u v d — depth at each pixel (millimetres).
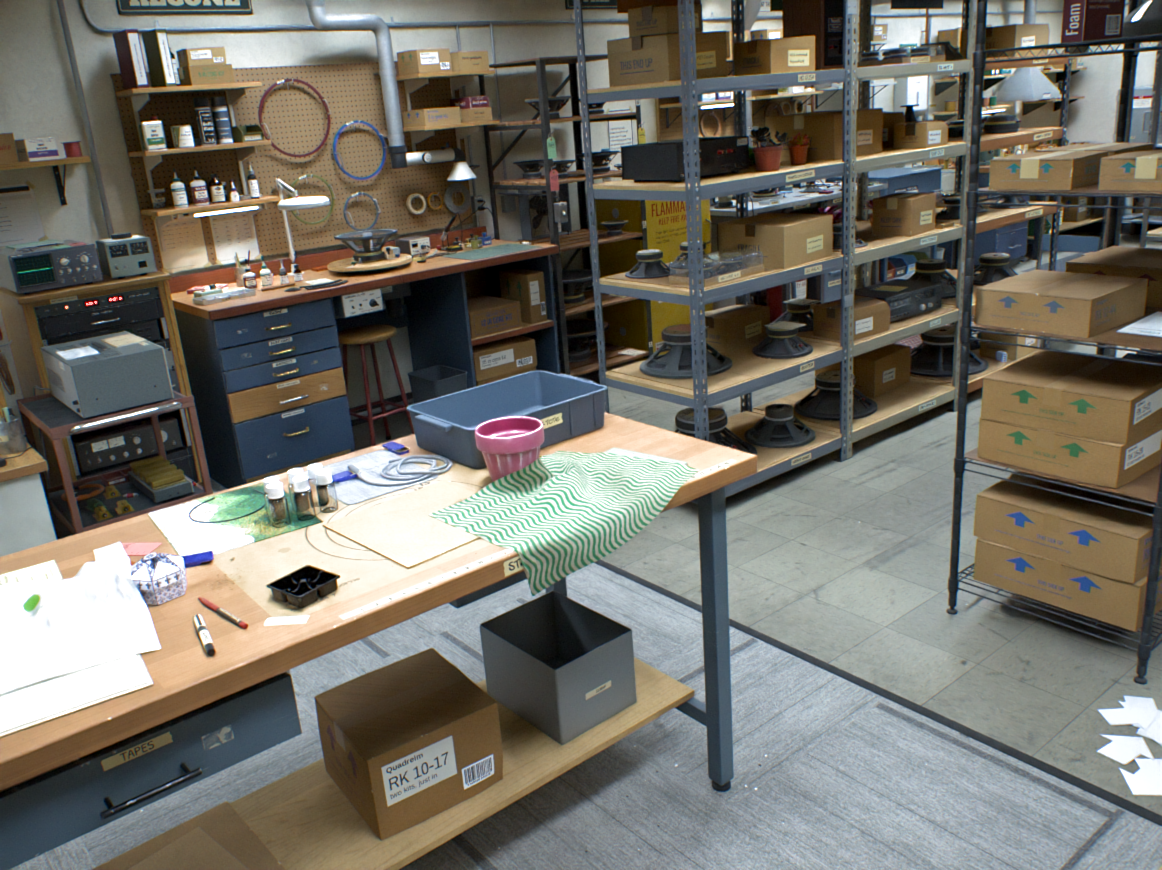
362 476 2162
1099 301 2594
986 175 8043
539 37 5785
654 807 2359
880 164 4155
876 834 2218
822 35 4095
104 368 3039
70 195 4406
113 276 4078
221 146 4497
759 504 4028
